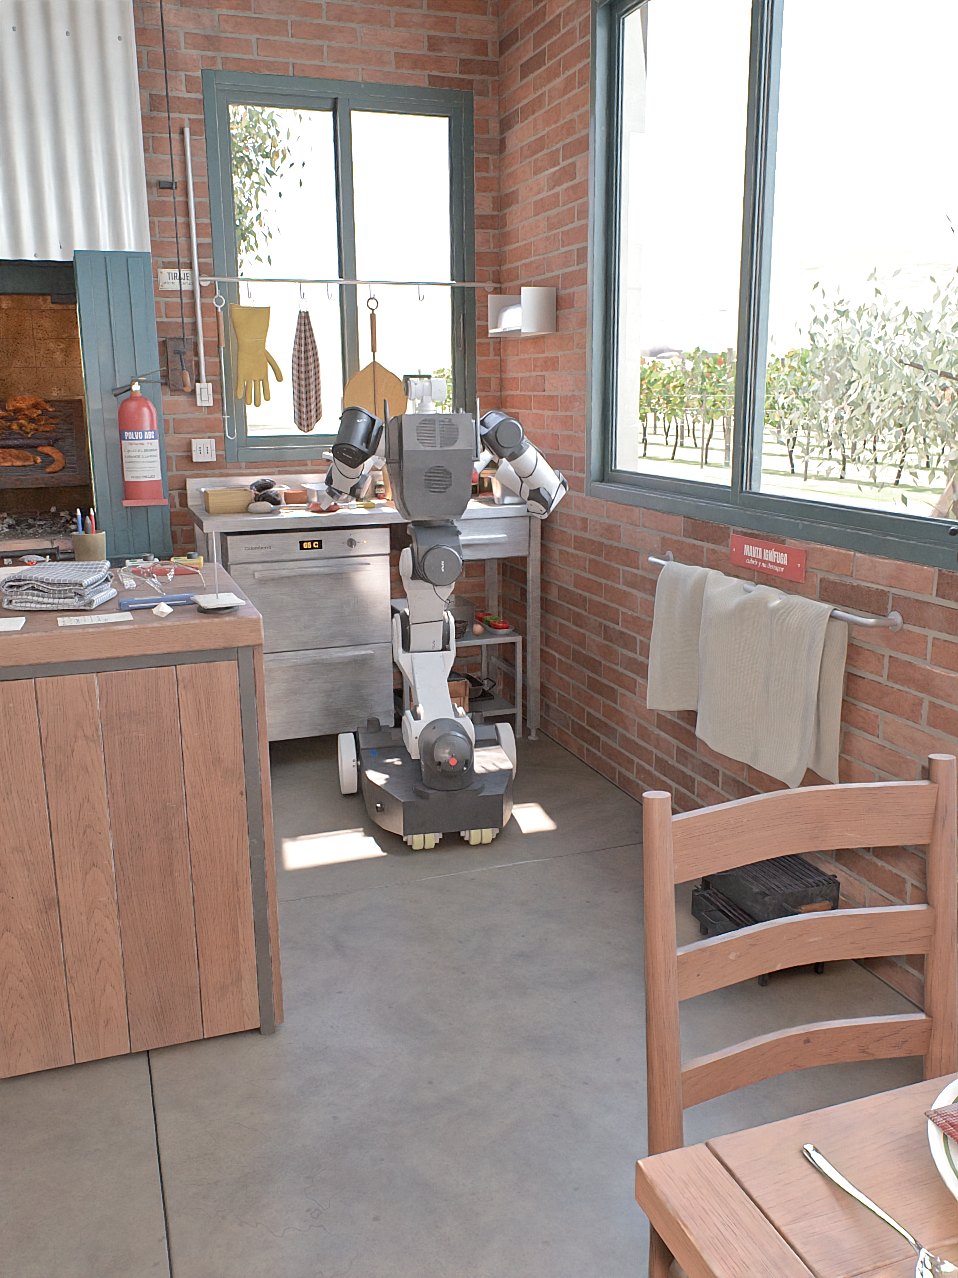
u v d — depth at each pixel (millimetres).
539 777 3745
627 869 3025
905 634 2282
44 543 3900
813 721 2445
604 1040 2235
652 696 3106
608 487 3523
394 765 3379
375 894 2892
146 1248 1705
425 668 3466
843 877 2547
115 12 3562
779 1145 823
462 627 4038
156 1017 2175
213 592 2278
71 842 2045
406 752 3499
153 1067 2161
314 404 4035
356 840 3238
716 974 1113
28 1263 1679
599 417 3606
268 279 3902
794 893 2379
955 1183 749
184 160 3792
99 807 2049
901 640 2295
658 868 1063
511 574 4417
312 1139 1949
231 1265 1670
